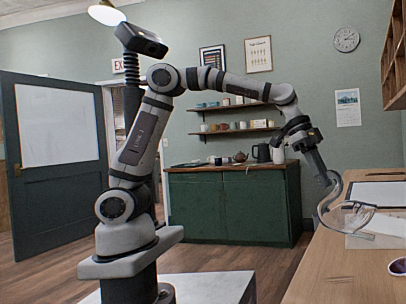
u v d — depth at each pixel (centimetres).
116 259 49.5
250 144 302.3
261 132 298.6
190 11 314.2
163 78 53.0
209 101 312.6
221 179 257.7
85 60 353.1
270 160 272.1
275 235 246.3
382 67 168.4
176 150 325.9
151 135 54.0
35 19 366.4
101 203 50.3
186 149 322.4
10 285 217.1
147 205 57.3
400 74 96.6
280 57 290.3
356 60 271.5
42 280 223.0
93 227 328.0
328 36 277.3
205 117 314.7
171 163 328.3
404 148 252.4
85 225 319.6
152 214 64.8
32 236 272.8
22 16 366.1
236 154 282.9
